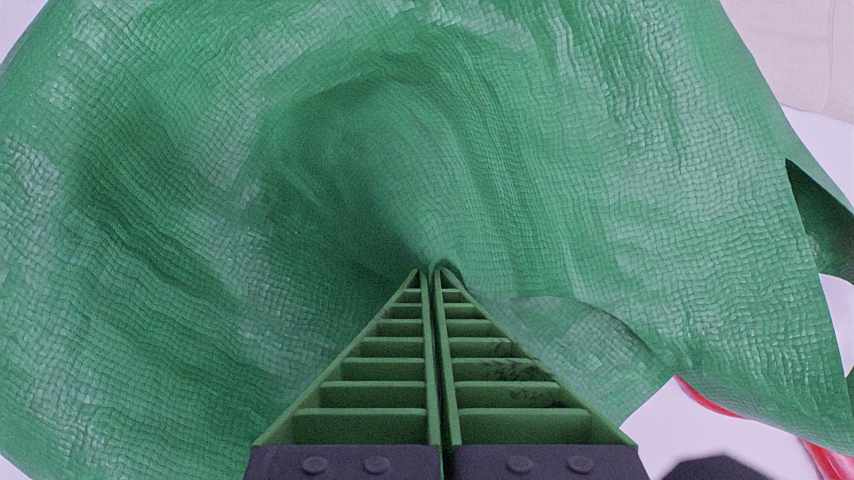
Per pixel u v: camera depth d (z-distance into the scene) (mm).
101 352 237
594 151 286
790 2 332
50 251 231
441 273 217
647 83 279
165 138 268
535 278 254
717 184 279
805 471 326
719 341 274
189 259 275
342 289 274
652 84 278
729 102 274
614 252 280
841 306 335
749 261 274
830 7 339
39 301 228
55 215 233
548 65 290
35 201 230
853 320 335
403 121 240
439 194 219
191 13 257
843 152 341
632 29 276
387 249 232
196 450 247
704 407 315
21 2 296
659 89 278
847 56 333
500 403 150
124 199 255
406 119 241
